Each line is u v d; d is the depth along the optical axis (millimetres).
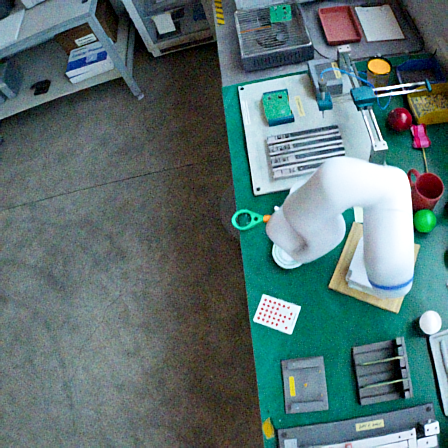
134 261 2028
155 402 1739
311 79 1224
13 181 2447
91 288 2026
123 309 1944
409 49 1300
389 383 884
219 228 1993
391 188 574
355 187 568
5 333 2043
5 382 1931
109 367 1847
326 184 577
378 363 909
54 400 1838
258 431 1600
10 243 2263
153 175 2197
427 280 972
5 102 2485
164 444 1656
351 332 971
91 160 2343
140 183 2197
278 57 1335
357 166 575
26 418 1829
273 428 923
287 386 951
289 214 700
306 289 1038
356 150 1137
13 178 2458
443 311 933
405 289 670
